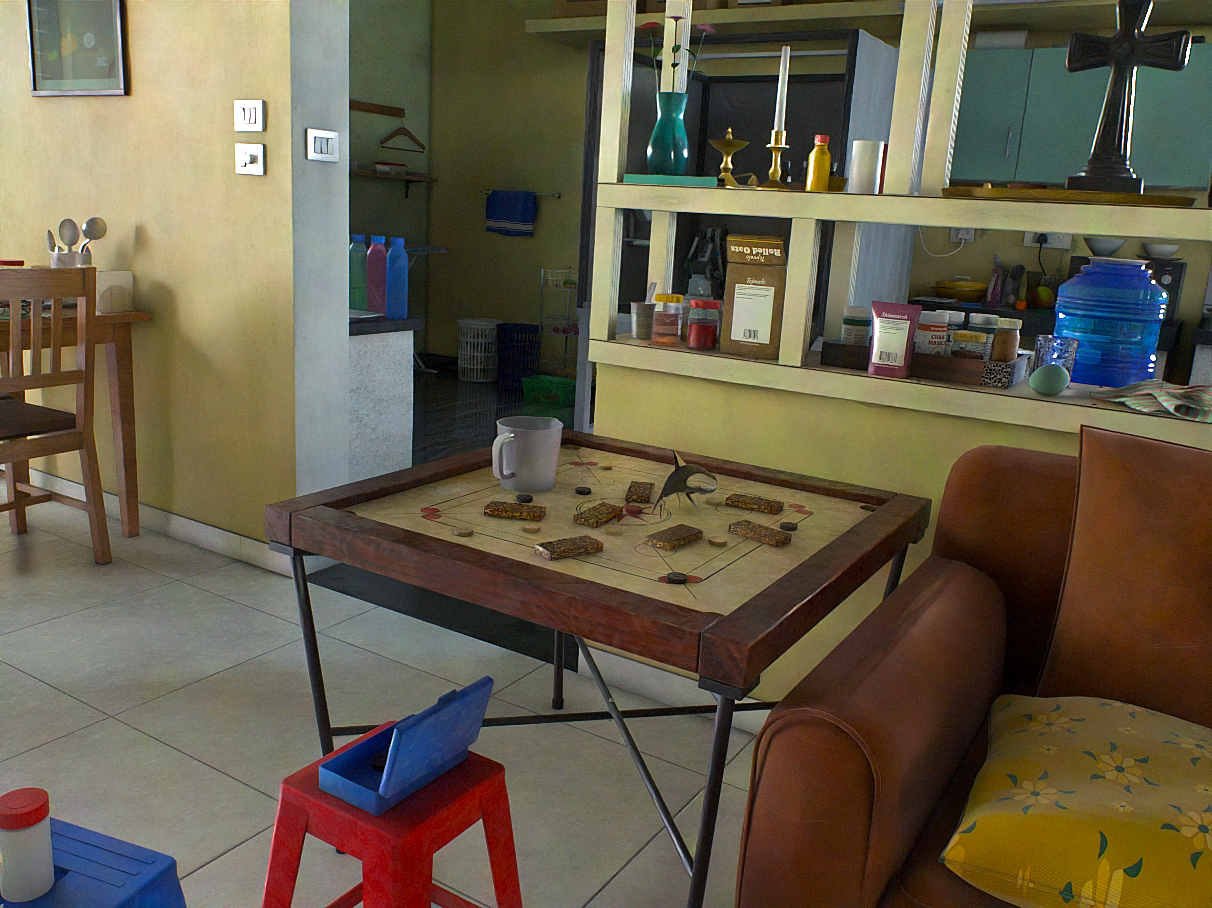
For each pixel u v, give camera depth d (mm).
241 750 2146
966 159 4927
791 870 1200
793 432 2176
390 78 6656
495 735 2268
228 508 3251
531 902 1730
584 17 5649
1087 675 1443
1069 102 4652
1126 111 1835
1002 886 1080
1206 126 4388
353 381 3417
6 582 2962
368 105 6515
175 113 3070
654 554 1586
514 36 6557
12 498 3334
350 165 6324
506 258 6884
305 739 2205
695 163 5025
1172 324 4499
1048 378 1878
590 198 4227
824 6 4941
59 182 3446
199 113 3013
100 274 3155
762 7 5105
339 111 2957
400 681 2496
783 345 2113
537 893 1753
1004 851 1073
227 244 3044
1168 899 1009
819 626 2219
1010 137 4807
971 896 1153
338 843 1203
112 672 2455
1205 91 4370
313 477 3115
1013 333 2039
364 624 2818
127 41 3134
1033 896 1069
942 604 1562
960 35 2073
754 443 2229
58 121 3392
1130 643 1408
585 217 4234
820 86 4664
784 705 1244
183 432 3310
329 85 2910
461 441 5061
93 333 3003
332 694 2411
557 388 6052
